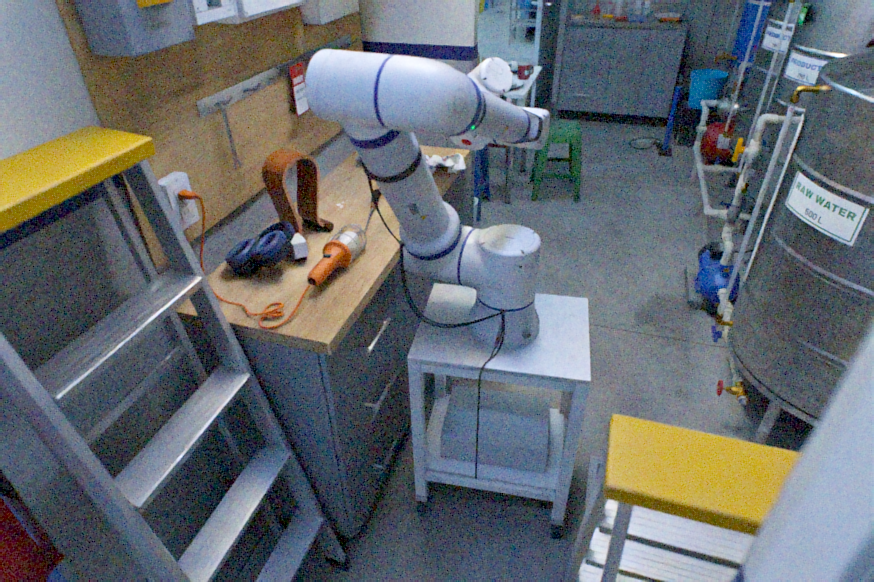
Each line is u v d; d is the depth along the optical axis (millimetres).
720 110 3945
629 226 3428
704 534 1004
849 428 272
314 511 1542
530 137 1385
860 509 250
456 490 1907
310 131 1794
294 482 1490
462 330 1540
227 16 1218
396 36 2023
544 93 5326
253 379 1305
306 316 1289
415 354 1462
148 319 1032
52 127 981
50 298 1030
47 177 859
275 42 1540
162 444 1111
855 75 1462
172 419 1162
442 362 1437
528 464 1691
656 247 3214
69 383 895
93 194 1082
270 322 1273
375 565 1695
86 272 1095
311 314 1295
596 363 2417
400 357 1789
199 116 1304
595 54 4712
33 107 943
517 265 1348
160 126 1197
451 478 1707
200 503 1573
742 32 4103
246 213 1561
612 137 4724
